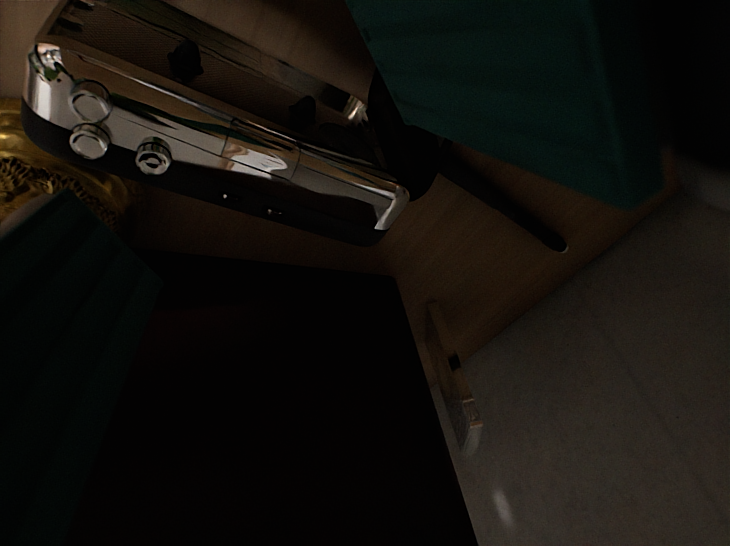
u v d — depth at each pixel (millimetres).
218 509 172
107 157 111
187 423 189
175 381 199
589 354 335
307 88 185
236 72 160
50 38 97
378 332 263
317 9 169
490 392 407
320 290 269
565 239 309
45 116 102
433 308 328
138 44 137
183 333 216
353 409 223
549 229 297
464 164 232
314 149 128
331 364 236
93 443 53
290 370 224
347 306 268
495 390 403
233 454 187
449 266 306
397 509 197
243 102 149
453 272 313
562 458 336
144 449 176
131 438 177
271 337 233
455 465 424
